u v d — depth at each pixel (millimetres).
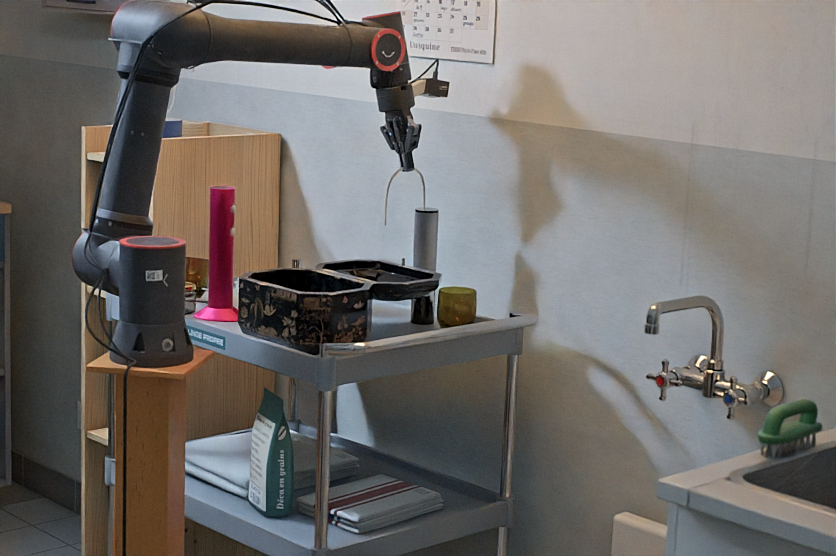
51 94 4598
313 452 3488
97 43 4397
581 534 3271
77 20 4459
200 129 3900
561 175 3214
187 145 3657
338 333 3004
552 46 3198
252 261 3840
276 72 3842
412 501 3227
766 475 2359
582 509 3262
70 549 4425
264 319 3055
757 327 2907
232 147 3744
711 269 2969
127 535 2918
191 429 3797
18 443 4940
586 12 3125
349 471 3465
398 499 3235
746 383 2937
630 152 3080
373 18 3181
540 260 3279
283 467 3174
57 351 4715
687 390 3037
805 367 2841
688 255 3004
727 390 2823
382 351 2885
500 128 3324
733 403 2814
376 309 3444
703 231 2973
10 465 4715
